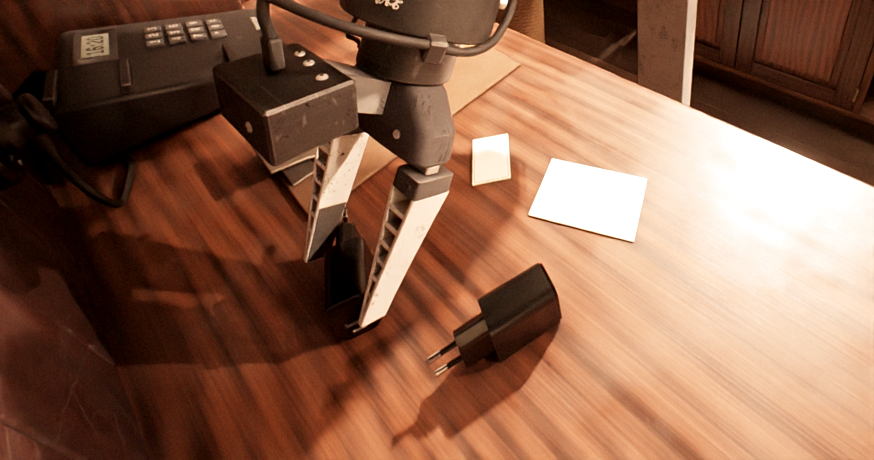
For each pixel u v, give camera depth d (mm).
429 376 301
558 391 289
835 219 367
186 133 504
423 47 269
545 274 309
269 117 224
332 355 315
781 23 1472
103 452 238
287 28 665
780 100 1656
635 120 470
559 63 553
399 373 304
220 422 289
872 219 365
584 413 279
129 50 534
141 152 485
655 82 1027
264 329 332
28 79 552
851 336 301
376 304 307
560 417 279
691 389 285
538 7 1880
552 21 2219
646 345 306
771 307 319
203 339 330
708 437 266
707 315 318
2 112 347
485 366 303
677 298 328
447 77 318
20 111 350
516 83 530
